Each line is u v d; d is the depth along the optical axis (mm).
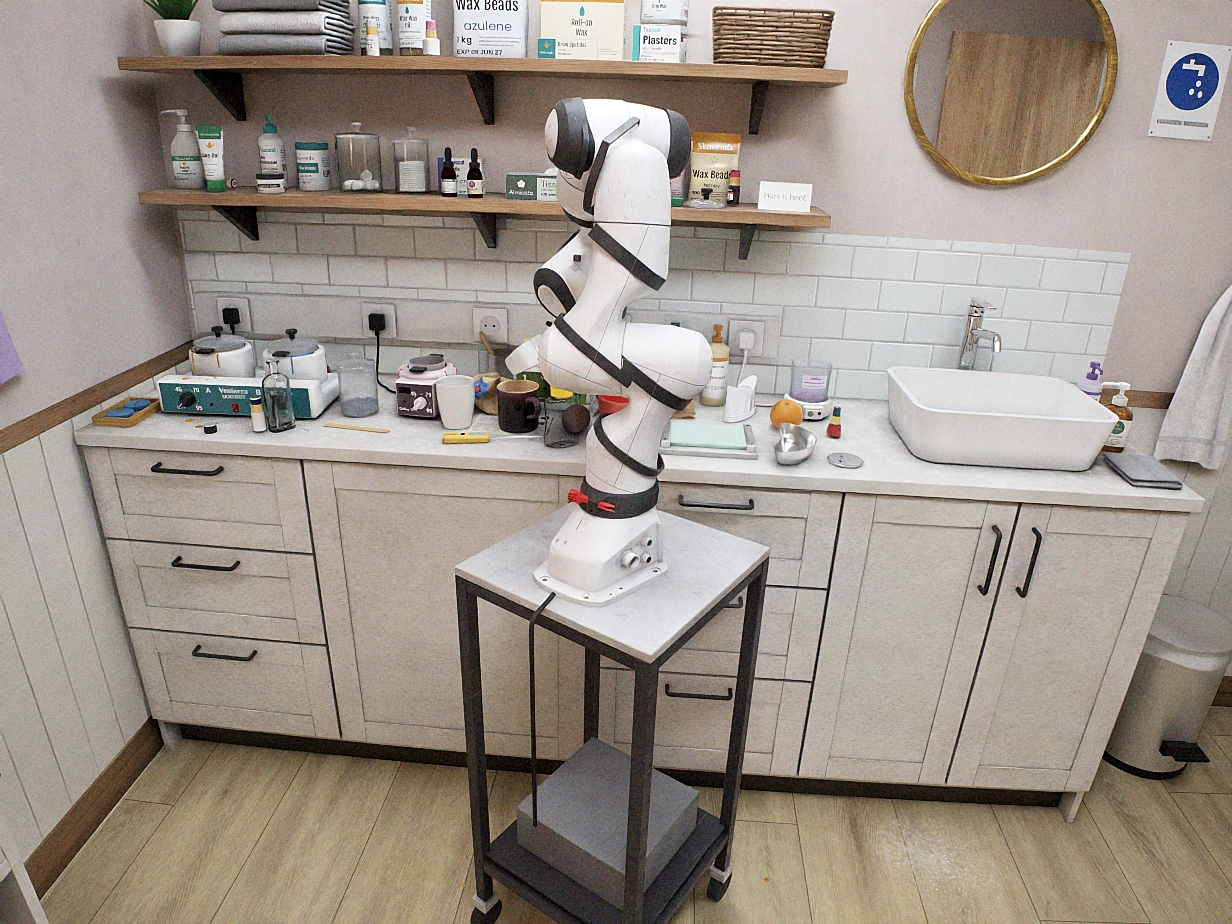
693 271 1900
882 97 1729
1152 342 1891
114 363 1766
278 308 1969
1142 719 1977
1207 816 1897
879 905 1670
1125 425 1686
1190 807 1925
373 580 1727
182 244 1959
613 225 1082
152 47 1788
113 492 1685
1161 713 1945
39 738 1577
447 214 1896
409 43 1639
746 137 1783
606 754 1631
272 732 1944
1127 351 1904
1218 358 1845
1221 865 1759
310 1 1552
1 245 1422
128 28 1713
